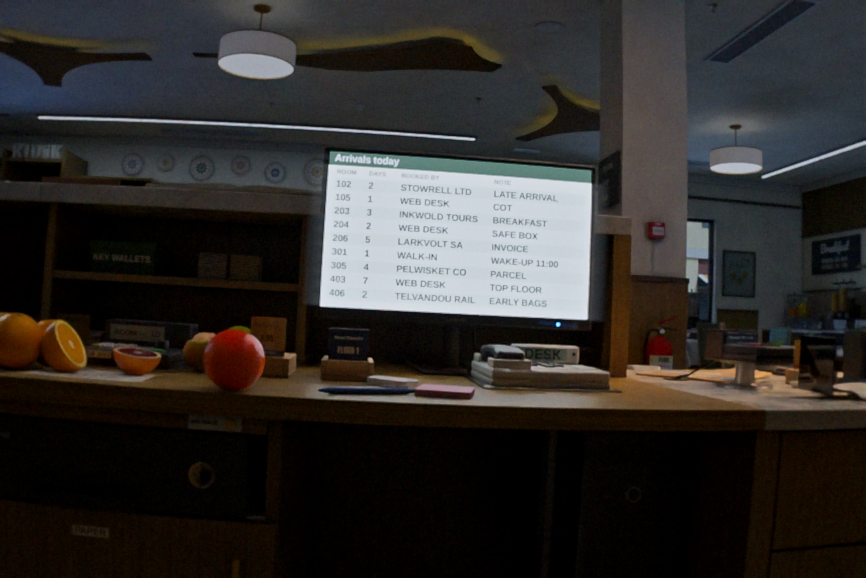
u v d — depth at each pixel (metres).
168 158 8.658
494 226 1.387
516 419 0.910
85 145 8.591
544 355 1.314
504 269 1.384
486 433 1.665
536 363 1.280
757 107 6.227
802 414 0.950
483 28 4.973
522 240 1.391
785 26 4.438
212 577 0.879
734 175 9.135
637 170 3.928
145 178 7.920
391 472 1.639
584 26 4.809
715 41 4.840
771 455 0.962
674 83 3.985
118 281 1.418
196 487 0.885
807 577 0.957
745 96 5.960
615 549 1.113
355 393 0.952
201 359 1.100
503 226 1.389
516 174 1.398
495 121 7.399
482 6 4.601
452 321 1.369
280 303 1.638
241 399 0.878
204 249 1.629
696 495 1.125
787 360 1.210
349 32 5.162
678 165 3.955
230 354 0.874
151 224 1.620
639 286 3.876
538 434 1.402
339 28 5.090
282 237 1.648
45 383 0.854
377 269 1.360
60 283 1.439
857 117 6.169
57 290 1.425
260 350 0.905
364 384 1.097
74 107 7.309
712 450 1.087
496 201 1.391
